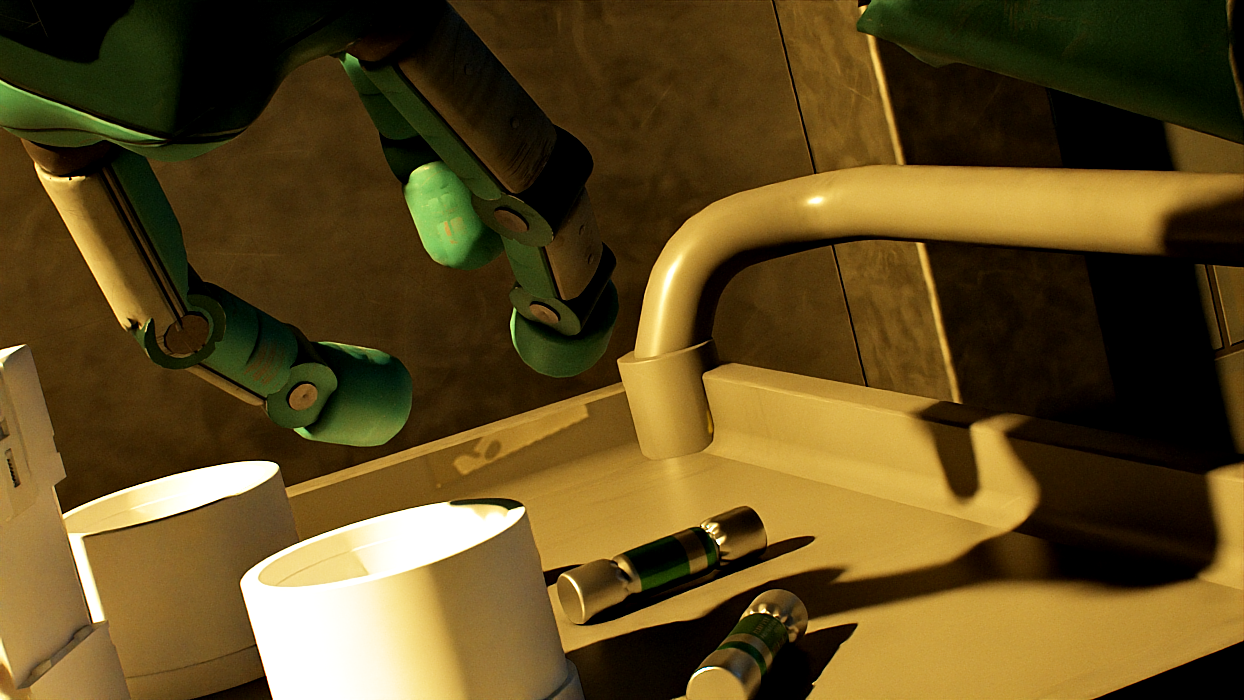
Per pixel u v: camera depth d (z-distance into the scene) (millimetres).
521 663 633
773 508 797
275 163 966
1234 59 461
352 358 653
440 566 621
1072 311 995
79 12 542
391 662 621
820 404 814
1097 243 752
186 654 748
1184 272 1022
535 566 644
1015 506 717
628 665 679
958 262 979
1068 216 760
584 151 599
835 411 806
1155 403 1022
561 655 649
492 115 580
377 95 663
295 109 967
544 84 996
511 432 890
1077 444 682
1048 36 468
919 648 634
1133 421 1019
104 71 548
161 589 745
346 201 975
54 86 553
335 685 625
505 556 632
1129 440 673
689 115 1015
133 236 599
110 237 598
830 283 1037
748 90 1022
